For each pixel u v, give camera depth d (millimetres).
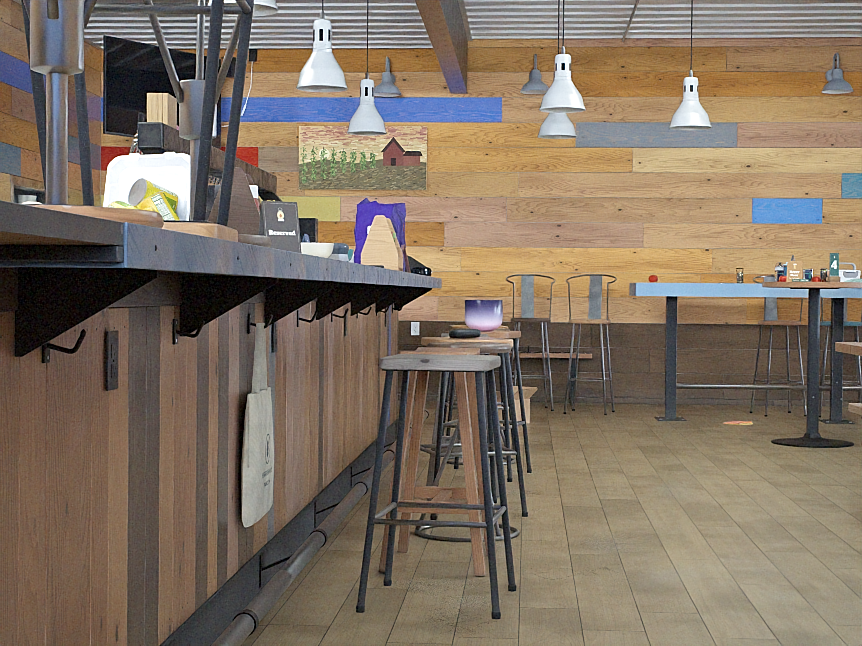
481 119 12933
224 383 3961
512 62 12903
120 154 13163
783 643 4046
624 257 12871
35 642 2460
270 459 4386
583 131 12874
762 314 12799
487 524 4334
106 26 12091
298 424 5252
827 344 11639
